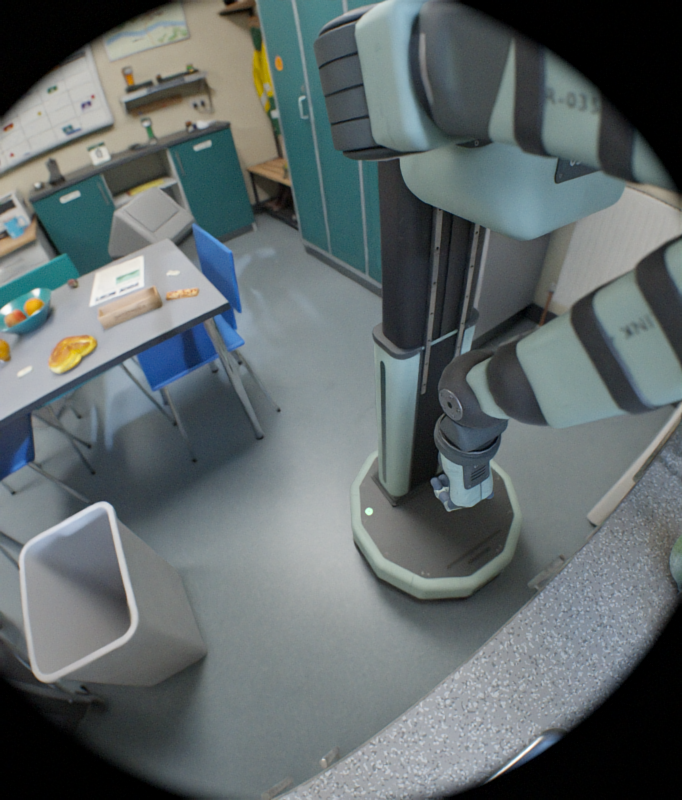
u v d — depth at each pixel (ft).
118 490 5.220
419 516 3.509
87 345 3.370
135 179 9.131
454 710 0.919
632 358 0.486
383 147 0.778
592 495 4.090
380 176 1.626
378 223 6.108
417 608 3.656
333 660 3.452
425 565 3.199
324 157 6.383
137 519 4.853
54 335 3.819
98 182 7.621
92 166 7.933
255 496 4.831
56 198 7.426
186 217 6.107
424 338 2.193
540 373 0.675
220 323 5.034
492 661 0.985
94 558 3.487
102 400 6.625
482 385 0.907
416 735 0.893
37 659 2.321
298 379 6.186
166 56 7.739
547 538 3.877
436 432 1.224
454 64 0.502
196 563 4.334
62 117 7.333
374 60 0.618
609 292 0.488
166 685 3.460
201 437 5.658
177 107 8.637
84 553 3.376
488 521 3.362
